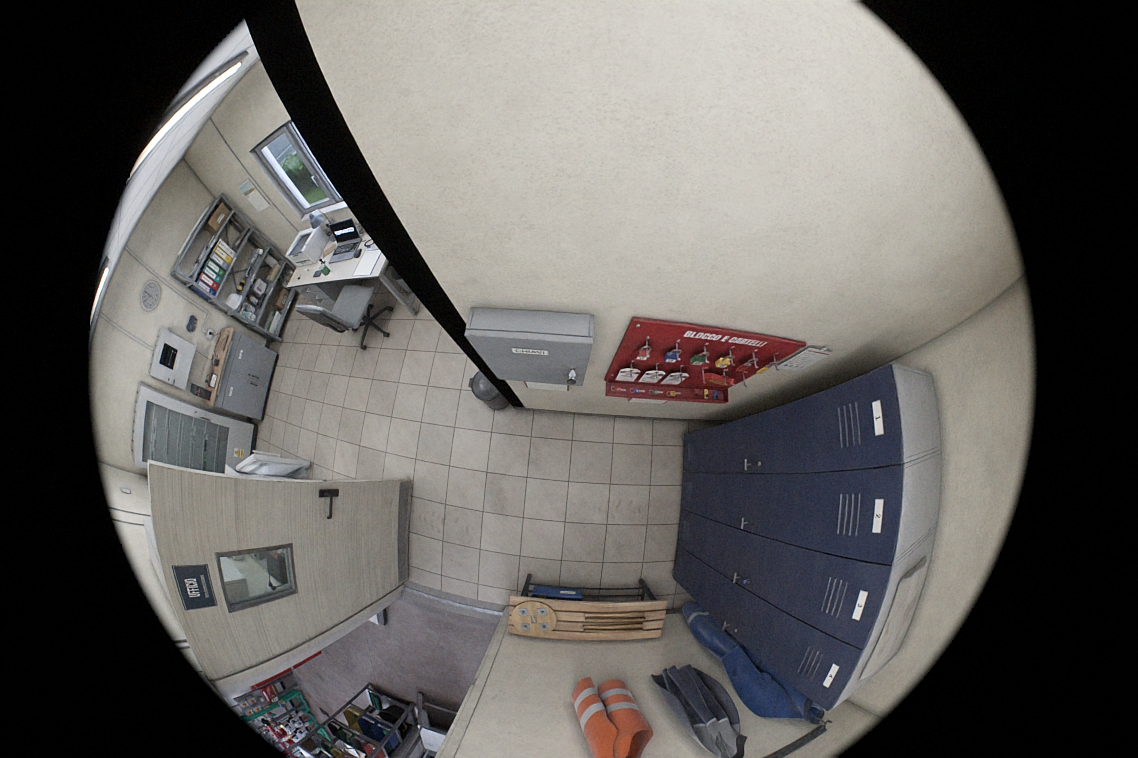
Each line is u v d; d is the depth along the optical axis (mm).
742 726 320
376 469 2105
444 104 227
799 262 409
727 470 1380
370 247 1971
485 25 131
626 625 1333
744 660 756
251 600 385
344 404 2290
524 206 407
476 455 2166
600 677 933
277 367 2425
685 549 1669
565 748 397
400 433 2214
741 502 1175
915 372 431
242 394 1848
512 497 2063
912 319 400
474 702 637
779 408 1012
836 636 305
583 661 1095
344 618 926
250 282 1844
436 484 2084
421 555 1880
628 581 1828
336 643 1404
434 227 452
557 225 446
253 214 1538
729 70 149
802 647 410
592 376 1262
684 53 147
